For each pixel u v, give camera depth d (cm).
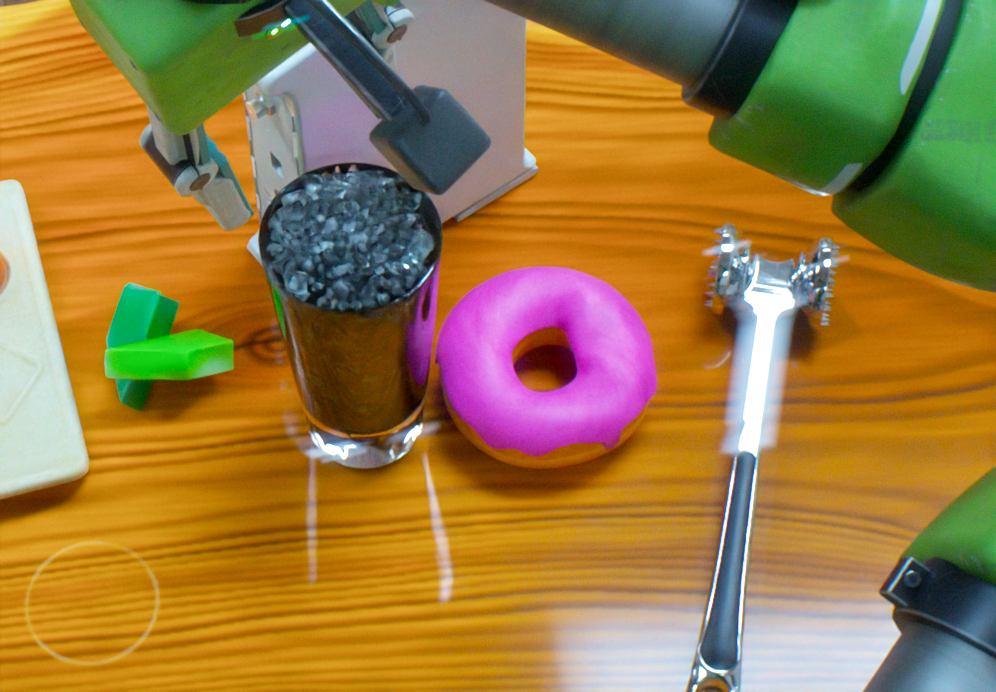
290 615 112.4
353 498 115.6
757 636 108.8
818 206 122.0
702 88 64.1
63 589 114.7
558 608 110.8
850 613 108.9
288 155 113.8
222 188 87.5
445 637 110.7
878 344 116.8
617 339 114.6
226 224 90.5
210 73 75.3
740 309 116.8
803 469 113.4
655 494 113.6
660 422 115.9
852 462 113.3
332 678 110.2
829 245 115.3
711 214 122.5
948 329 116.8
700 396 116.4
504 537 113.3
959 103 61.5
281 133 113.0
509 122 120.4
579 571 111.8
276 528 115.1
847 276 119.3
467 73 115.3
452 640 110.6
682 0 63.3
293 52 77.9
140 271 125.0
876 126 61.8
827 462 113.5
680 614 109.9
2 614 114.3
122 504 117.0
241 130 129.6
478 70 115.6
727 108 64.4
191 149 83.8
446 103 71.5
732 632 107.7
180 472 117.6
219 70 75.5
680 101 127.0
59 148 130.4
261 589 113.3
